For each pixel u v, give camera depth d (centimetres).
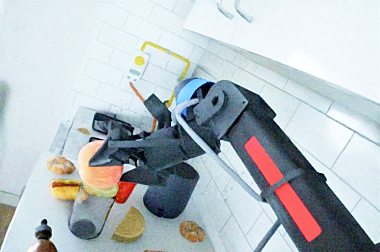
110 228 69.6
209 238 86.4
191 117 38.4
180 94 41.0
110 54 137.3
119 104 149.8
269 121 31.0
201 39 147.8
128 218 72.4
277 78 84.0
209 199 95.7
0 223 139.0
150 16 135.1
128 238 66.7
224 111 32.8
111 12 128.8
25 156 146.5
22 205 60.5
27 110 136.7
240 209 79.0
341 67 23.8
